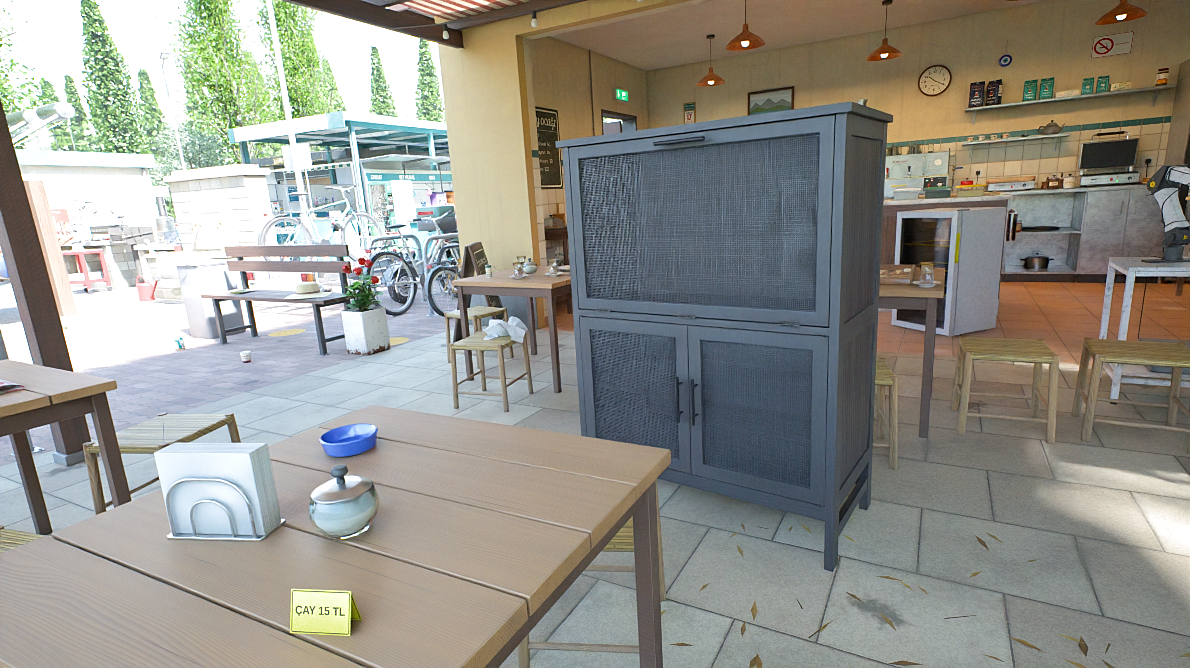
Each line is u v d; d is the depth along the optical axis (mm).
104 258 10109
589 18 4476
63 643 683
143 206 17478
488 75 4996
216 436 3151
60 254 6623
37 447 3140
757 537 1955
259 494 861
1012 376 3377
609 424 2336
